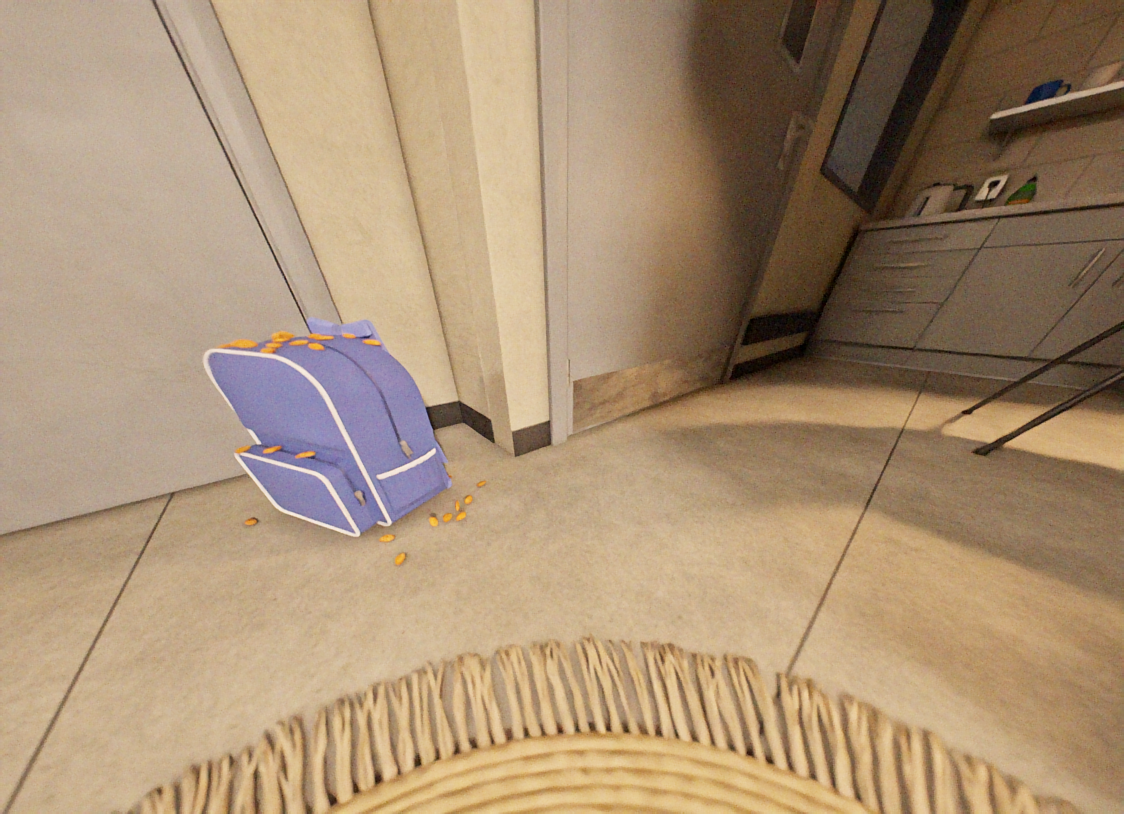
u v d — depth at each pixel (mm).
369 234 616
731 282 1044
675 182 689
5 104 361
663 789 244
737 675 318
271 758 261
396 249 655
